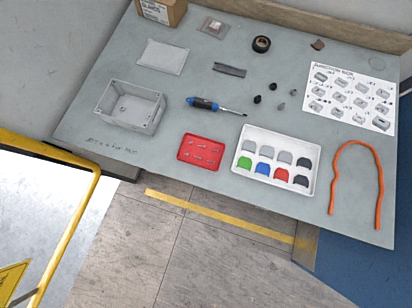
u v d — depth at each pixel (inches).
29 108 18.68
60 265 47.27
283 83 23.59
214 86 23.33
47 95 20.07
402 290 22.85
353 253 30.98
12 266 21.11
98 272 46.94
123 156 20.66
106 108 20.84
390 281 24.42
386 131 21.91
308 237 43.73
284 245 49.24
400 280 23.37
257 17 26.11
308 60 24.64
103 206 51.40
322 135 21.68
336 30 24.48
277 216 51.26
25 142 17.59
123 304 45.12
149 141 21.19
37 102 19.27
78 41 21.66
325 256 36.80
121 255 48.07
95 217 50.58
